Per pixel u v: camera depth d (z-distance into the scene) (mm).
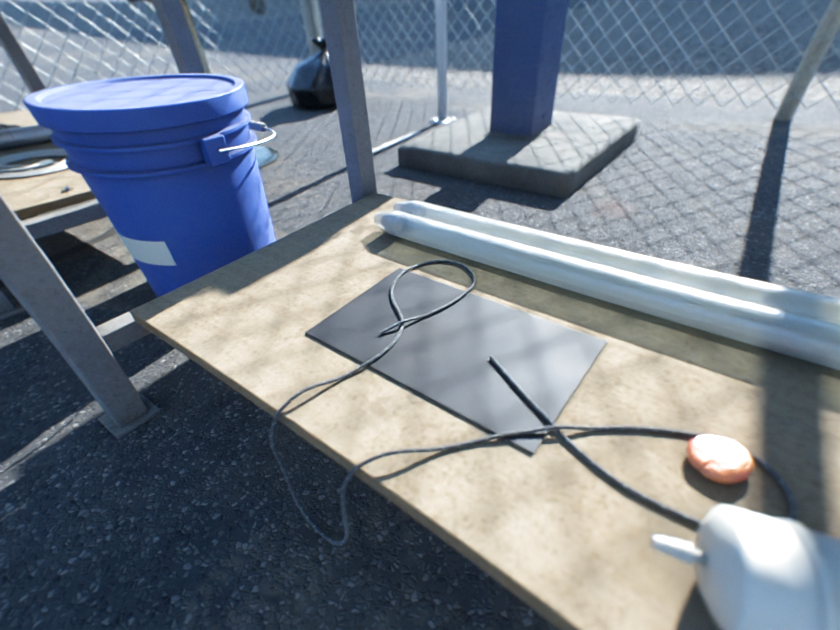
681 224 1069
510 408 430
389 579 477
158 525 545
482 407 433
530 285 602
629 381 453
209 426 659
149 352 805
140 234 795
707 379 450
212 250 830
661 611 297
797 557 255
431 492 368
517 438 402
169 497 572
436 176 1436
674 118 1750
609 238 1038
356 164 857
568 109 1986
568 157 1291
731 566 261
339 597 468
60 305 550
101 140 690
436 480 376
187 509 557
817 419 409
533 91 1366
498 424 416
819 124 1539
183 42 1001
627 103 1985
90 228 1247
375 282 631
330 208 1279
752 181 1232
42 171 1084
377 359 497
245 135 818
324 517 535
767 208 1101
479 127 1604
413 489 371
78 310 566
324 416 439
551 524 342
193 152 733
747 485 362
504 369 468
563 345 498
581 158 1277
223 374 499
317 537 517
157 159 714
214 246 828
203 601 476
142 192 741
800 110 1677
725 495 356
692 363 469
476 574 476
